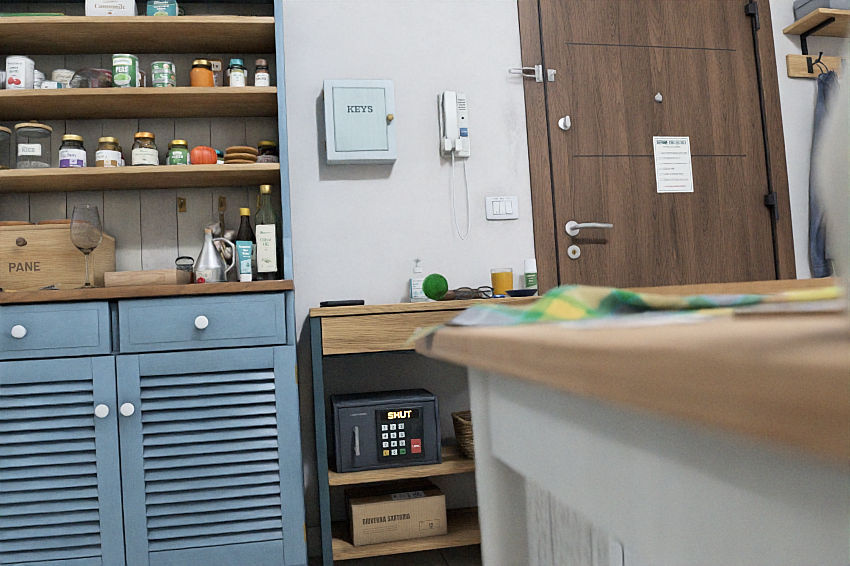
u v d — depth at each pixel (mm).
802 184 2521
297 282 2154
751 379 156
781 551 220
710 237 2434
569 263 2327
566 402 406
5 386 1662
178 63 2103
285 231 1899
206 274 1851
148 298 1749
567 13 2382
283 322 1788
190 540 1719
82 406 1693
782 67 2537
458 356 462
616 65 2405
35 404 1662
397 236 2222
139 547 1688
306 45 2204
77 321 1691
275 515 1754
